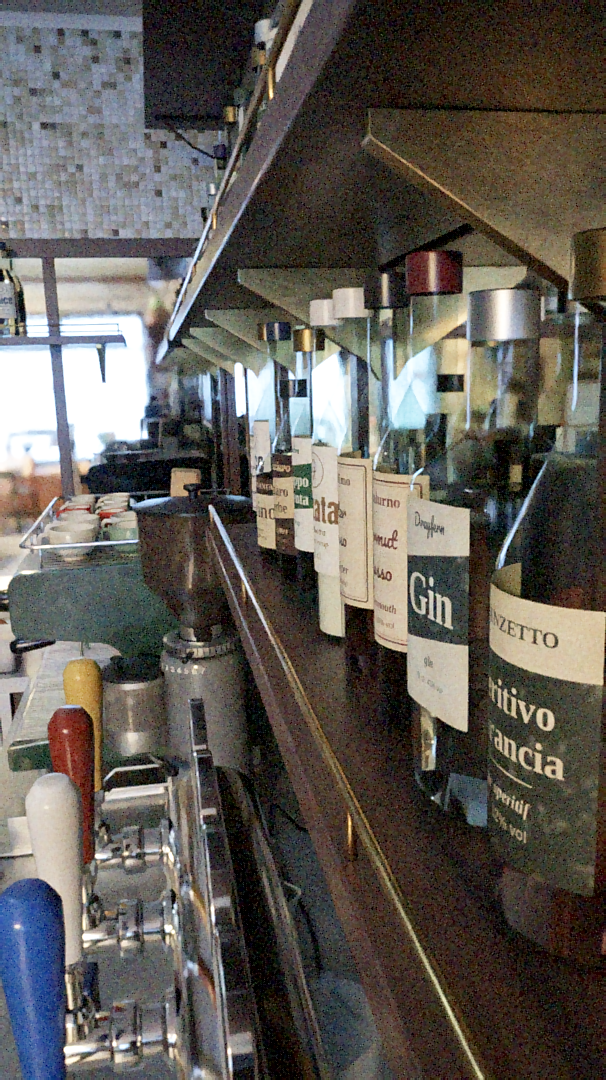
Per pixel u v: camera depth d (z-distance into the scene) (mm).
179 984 549
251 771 1494
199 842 616
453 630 382
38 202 2638
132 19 2586
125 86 2619
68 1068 520
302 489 767
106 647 2124
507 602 300
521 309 370
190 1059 481
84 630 1542
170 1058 522
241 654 1440
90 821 616
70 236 2674
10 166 2604
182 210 2719
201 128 2463
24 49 2549
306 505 767
